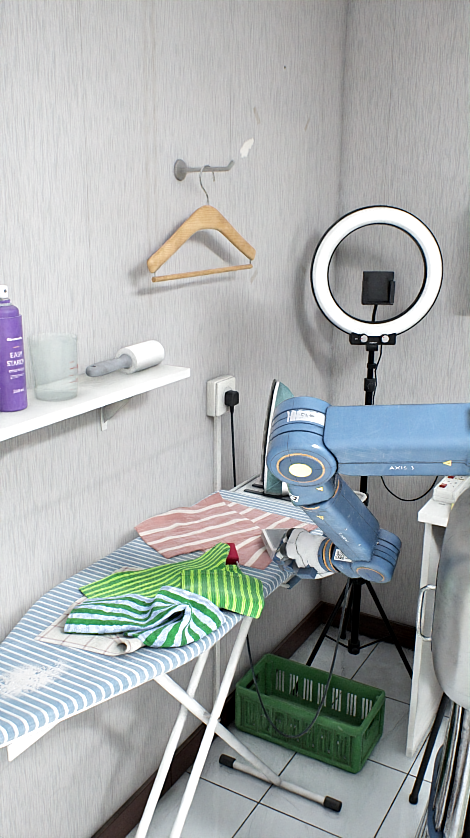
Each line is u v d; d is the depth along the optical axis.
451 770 1.272
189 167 1.768
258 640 2.478
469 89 2.235
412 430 1.010
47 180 1.398
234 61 1.862
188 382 1.899
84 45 1.427
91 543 1.665
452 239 2.358
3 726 1.063
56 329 1.475
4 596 1.462
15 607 1.492
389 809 2.034
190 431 1.940
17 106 1.313
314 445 1.024
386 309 2.512
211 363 1.978
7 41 1.275
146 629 1.264
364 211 2.158
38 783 1.632
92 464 1.628
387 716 2.396
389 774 2.156
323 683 2.364
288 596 2.634
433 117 2.301
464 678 1.143
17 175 1.336
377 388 2.592
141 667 1.198
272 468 1.067
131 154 1.587
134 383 1.482
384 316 2.520
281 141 2.119
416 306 2.232
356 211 2.161
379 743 2.278
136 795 1.955
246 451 2.214
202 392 1.961
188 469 1.959
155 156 1.655
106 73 1.488
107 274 1.578
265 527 1.700
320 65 2.252
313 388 2.554
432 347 2.467
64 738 1.685
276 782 2.074
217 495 1.830
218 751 2.238
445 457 1.005
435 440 0.994
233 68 1.863
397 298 2.485
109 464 1.677
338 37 2.325
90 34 1.436
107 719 1.815
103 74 1.481
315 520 1.189
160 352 1.612
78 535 1.623
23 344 1.279
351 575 1.317
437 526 2.063
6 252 1.340
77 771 1.744
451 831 1.268
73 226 1.473
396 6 2.278
